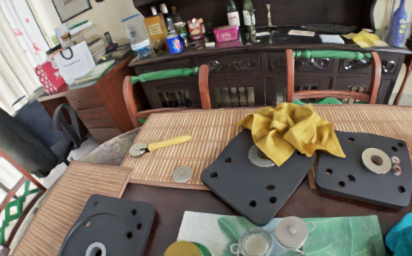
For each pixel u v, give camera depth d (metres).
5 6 1.108
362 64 0.893
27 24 1.388
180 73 0.771
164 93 1.394
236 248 0.307
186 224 0.360
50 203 0.462
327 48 0.882
